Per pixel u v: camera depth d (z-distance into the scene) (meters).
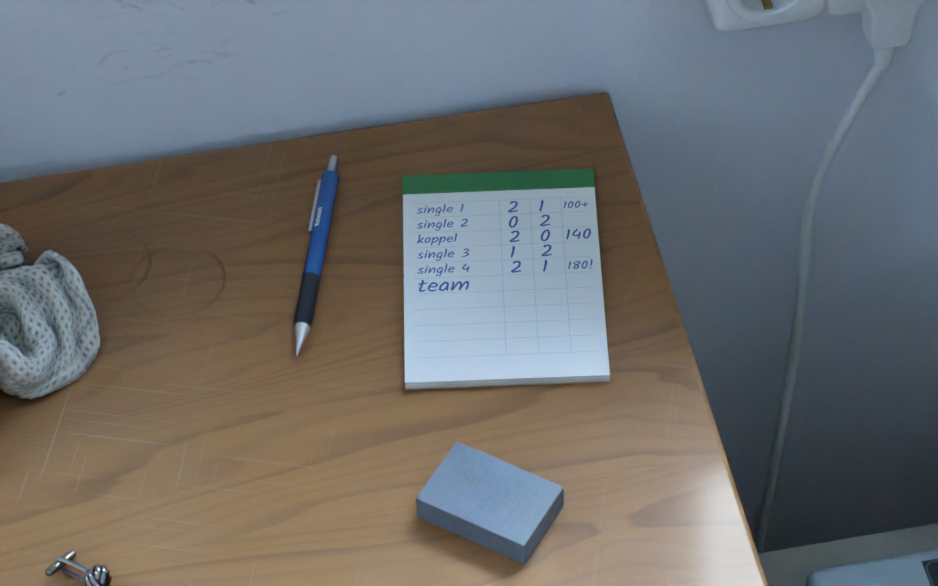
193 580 1.201
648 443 1.250
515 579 1.196
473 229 1.345
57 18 1.326
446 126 1.408
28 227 1.364
